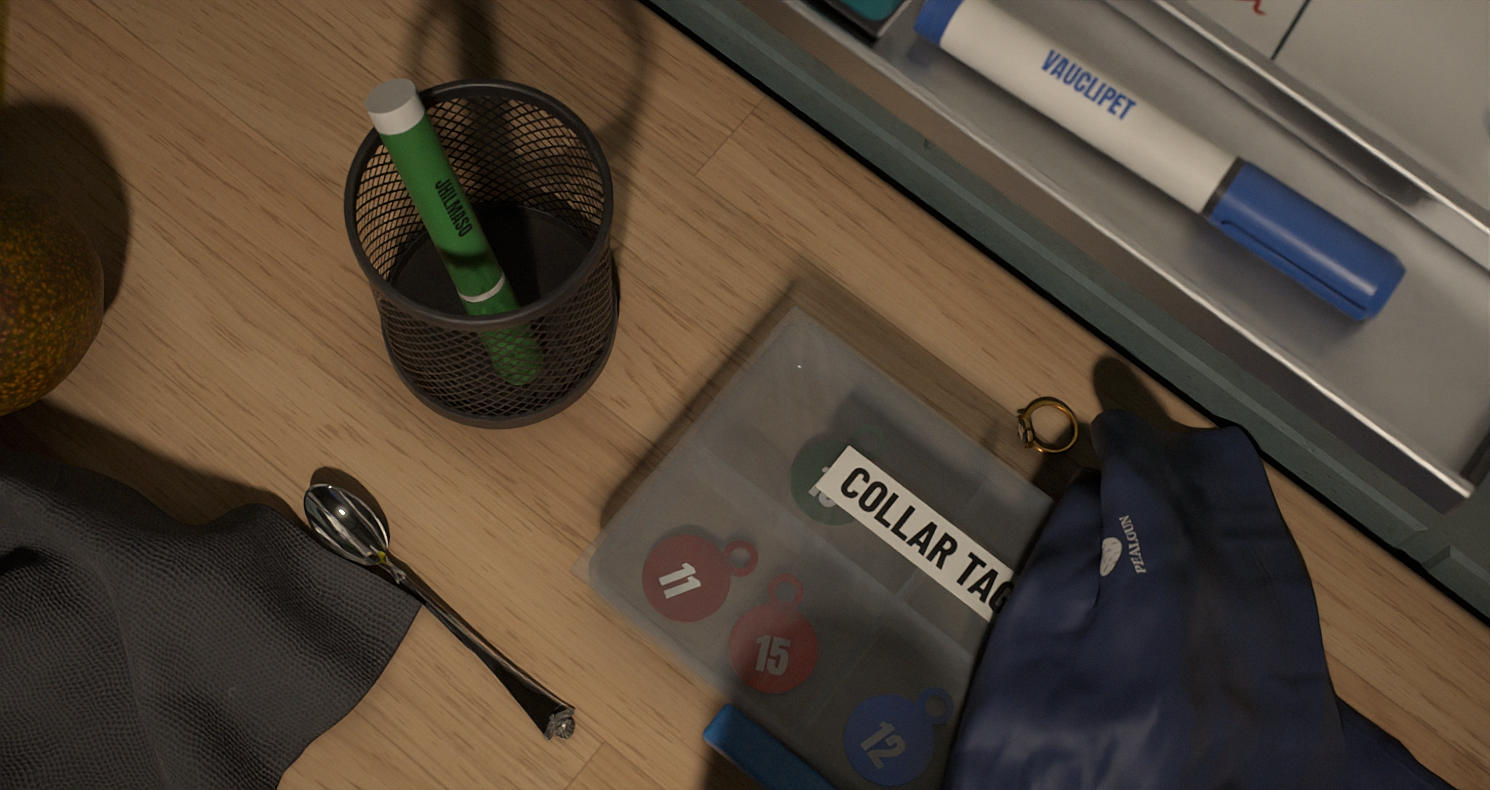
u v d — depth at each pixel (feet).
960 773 1.881
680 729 2.052
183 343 2.173
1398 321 1.555
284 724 2.017
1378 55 1.478
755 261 2.241
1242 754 1.944
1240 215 1.528
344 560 2.074
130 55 2.294
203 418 2.144
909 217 2.269
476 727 2.042
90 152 2.248
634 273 2.228
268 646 1.981
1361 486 2.133
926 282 2.242
